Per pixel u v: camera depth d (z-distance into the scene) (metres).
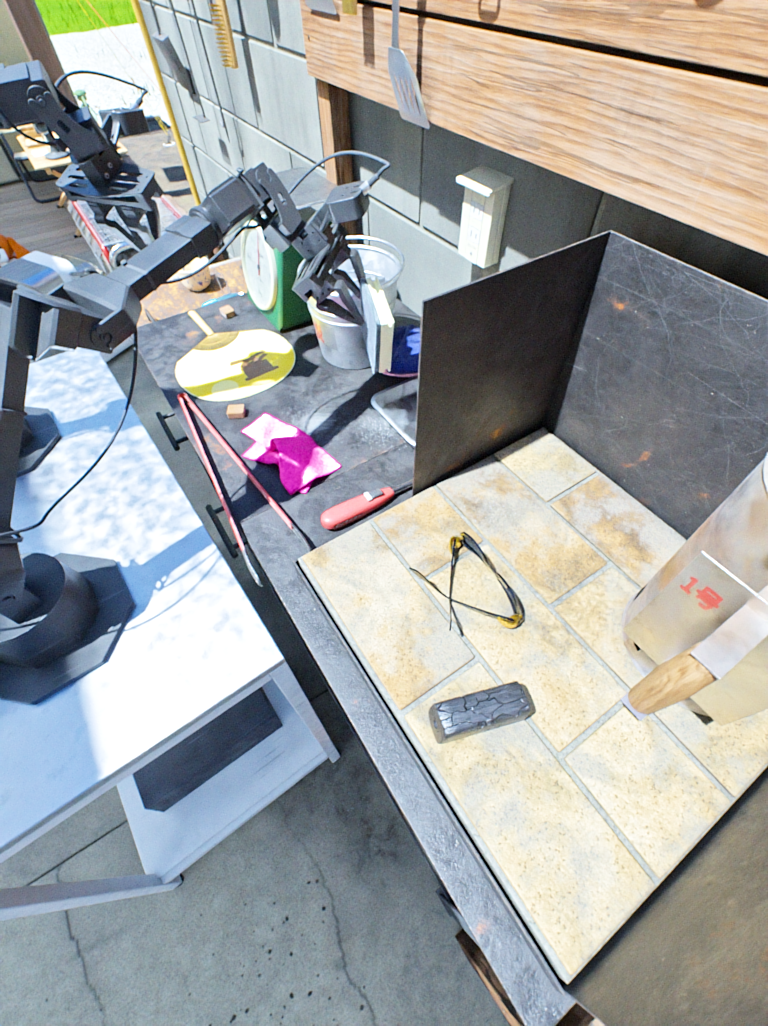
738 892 0.329
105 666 0.585
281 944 1.013
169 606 0.633
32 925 1.038
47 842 1.129
